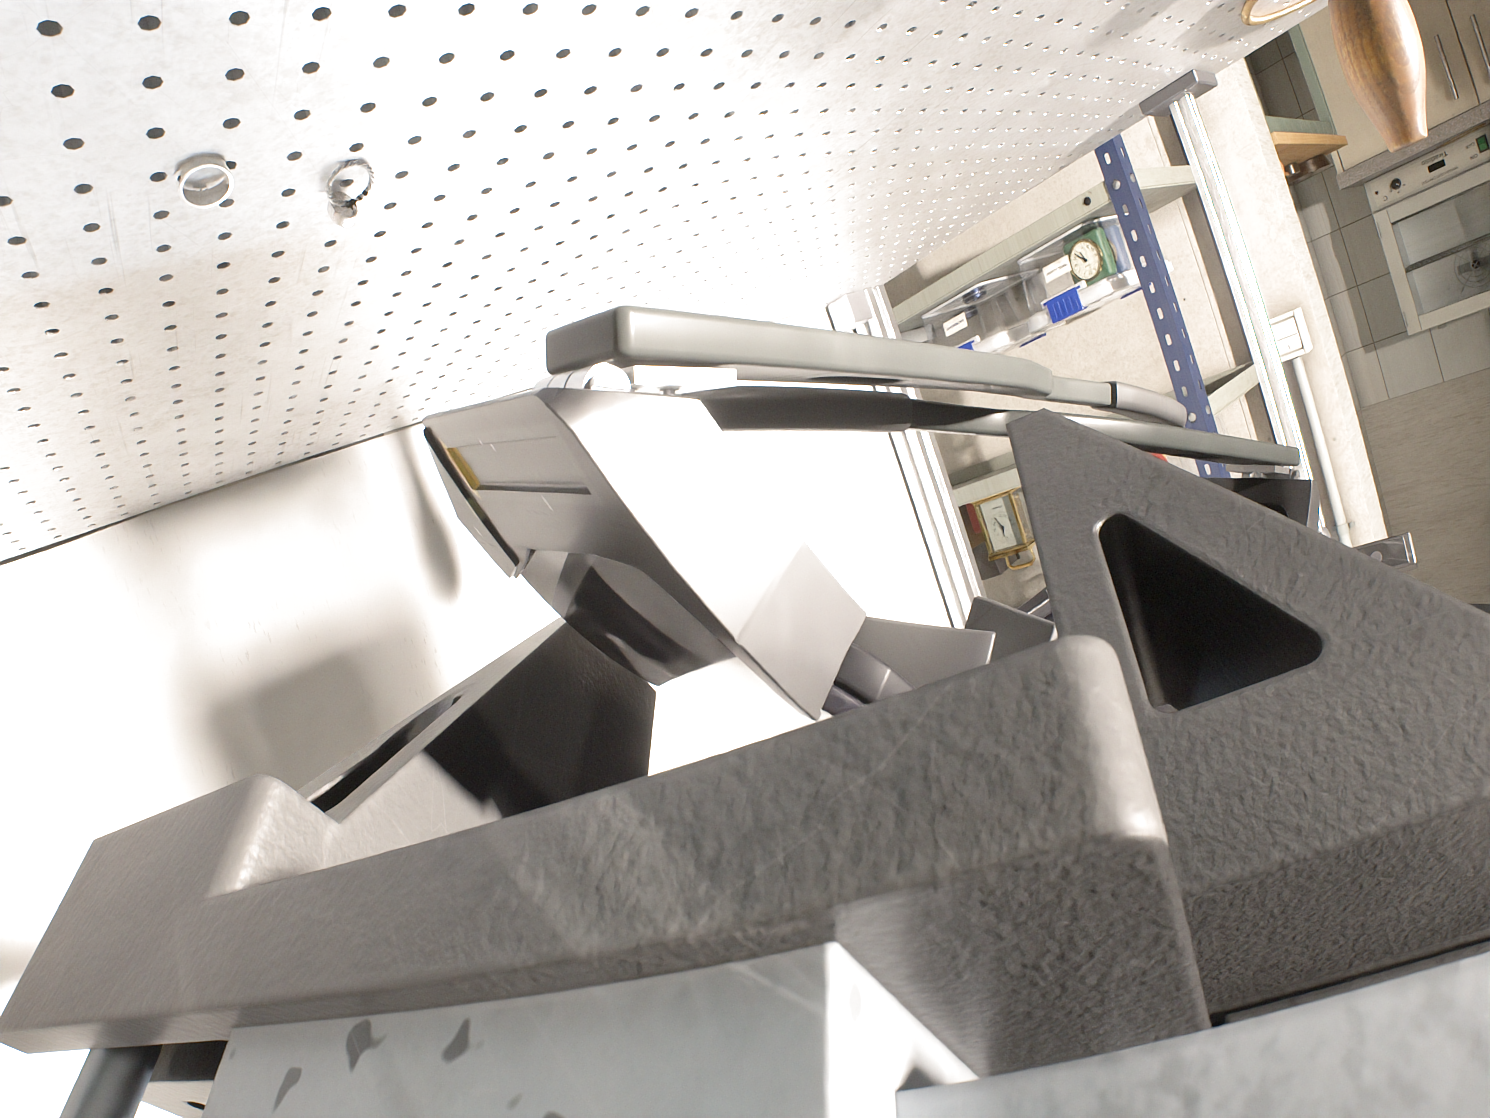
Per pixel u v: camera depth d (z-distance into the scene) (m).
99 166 0.237
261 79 0.242
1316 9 0.627
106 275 0.293
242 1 0.208
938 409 0.095
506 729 0.079
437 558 0.737
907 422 0.089
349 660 0.675
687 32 0.335
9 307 0.276
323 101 0.268
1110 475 0.067
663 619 0.062
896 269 1.036
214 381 0.438
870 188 0.662
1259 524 0.056
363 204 0.347
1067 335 1.755
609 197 0.466
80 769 0.540
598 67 0.332
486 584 0.759
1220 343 1.509
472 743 0.074
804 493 1.010
